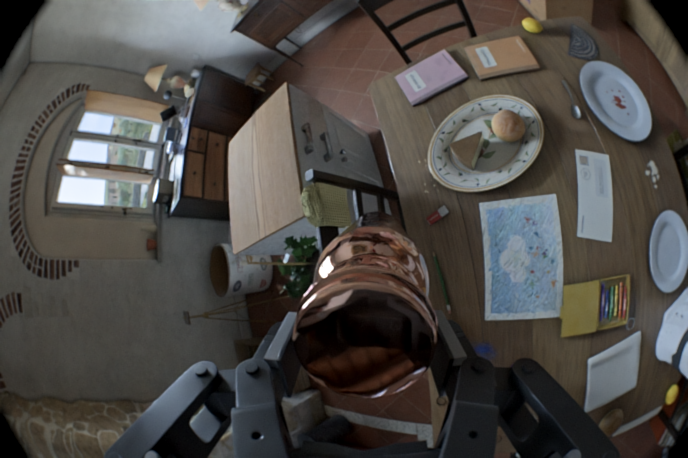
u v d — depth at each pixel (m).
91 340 1.042
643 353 0.181
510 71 0.431
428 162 0.583
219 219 2.491
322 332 0.080
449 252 0.574
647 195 0.214
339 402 1.723
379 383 0.081
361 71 1.677
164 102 2.003
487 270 0.511
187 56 1.790
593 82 0.269
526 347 0.430
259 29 1.498
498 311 0.486
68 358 0.753
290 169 0.923
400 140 0.662
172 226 2.040
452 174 0.553
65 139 0.997
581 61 0.278
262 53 2.195
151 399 1.336
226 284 2.208
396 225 0.193
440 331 0.086
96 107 1.245
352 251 0.121
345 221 0.700
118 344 1.274
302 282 0.691
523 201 0.457
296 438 1.476
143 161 16.563
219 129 2.130
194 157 1.859
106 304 1.283
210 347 2.074
